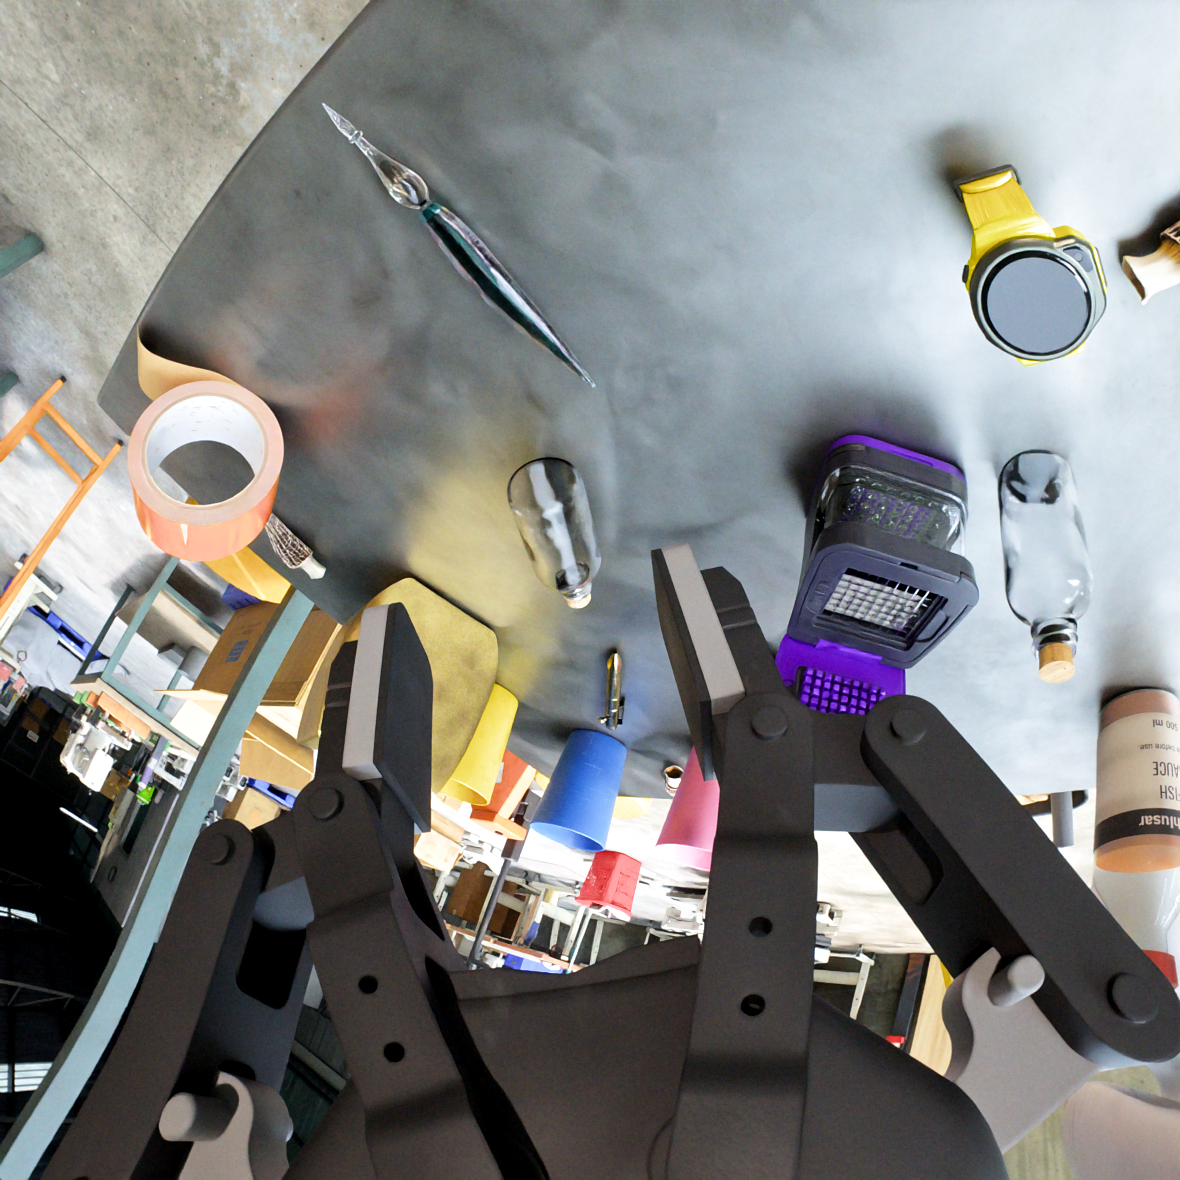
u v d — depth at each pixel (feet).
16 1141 2.217
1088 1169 1.086
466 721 1.628
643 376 0.972
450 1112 0.167
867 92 0.540
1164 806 0.959
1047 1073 0.175
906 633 0.930
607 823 1.994
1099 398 0.717
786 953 0.204
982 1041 0.190
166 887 3.064
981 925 0.224
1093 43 0.425
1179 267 0.500
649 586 1.396
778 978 0.198
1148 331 0.608
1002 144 0.524
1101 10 0.408
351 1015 0.201
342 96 0.687
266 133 0.750
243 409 1.238
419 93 0.673
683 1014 0.210
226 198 0.859
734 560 1.247
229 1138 0.191
